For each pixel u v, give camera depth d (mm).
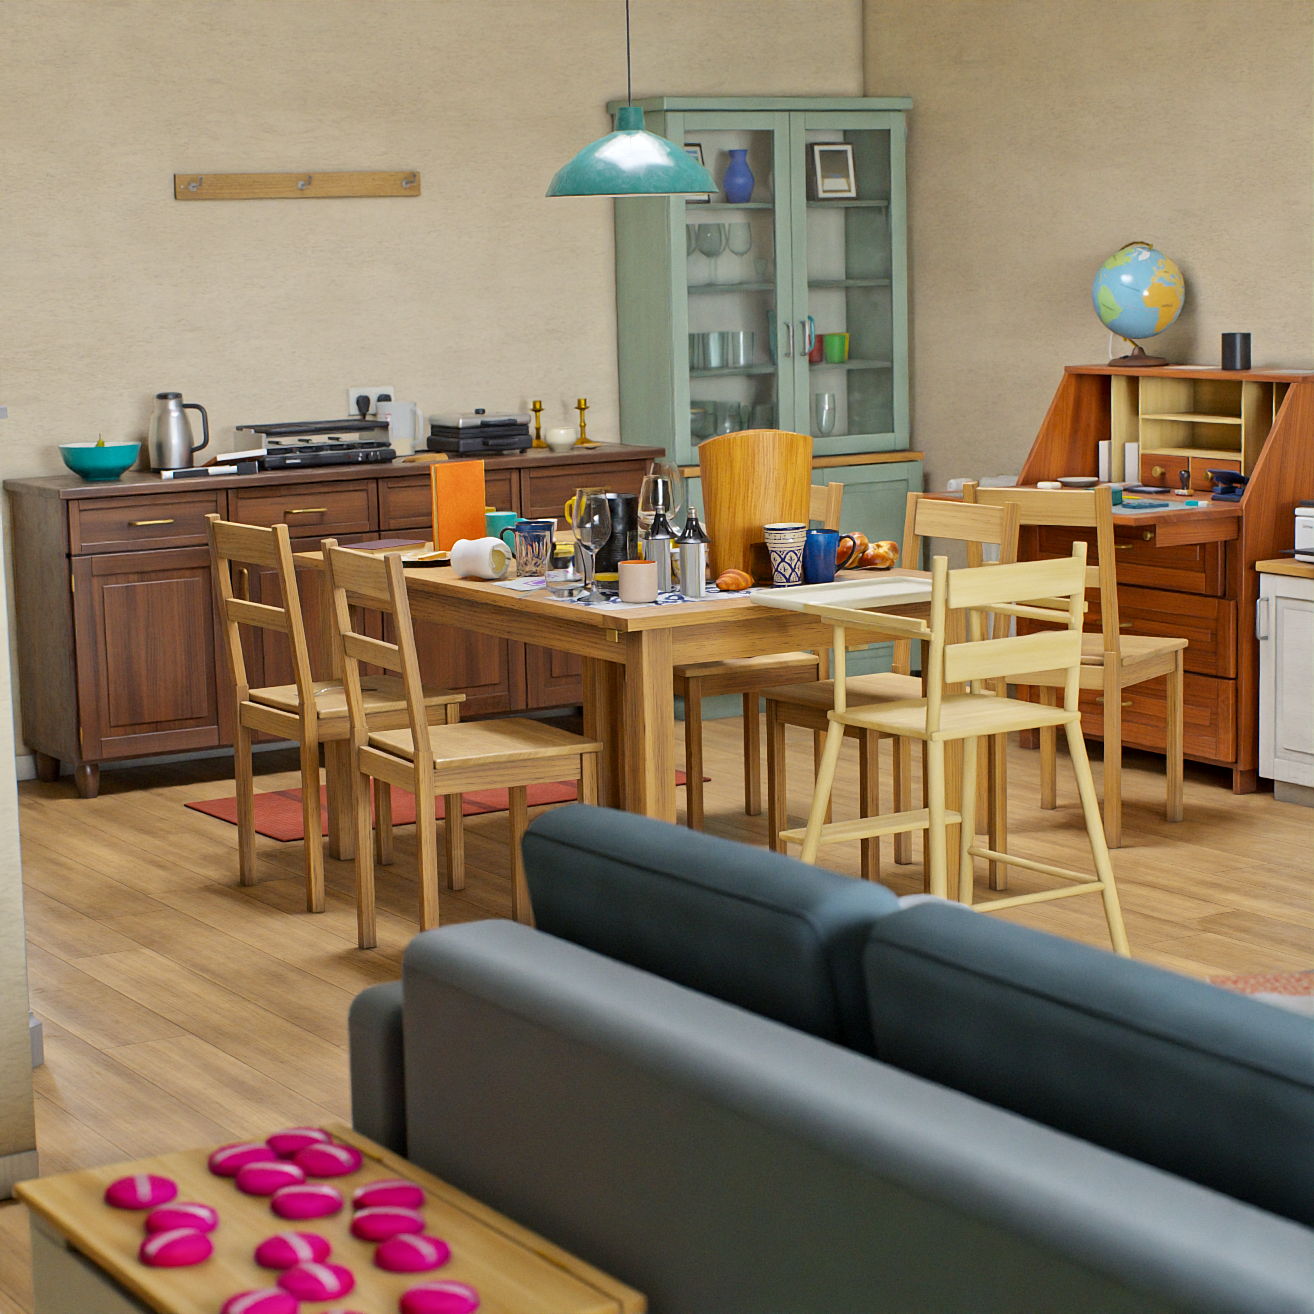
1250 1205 2468
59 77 8257
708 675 7144
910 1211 2602
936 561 5404
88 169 8331
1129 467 8384
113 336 8424
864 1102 2735
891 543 6569
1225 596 7728
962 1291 2546
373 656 6073
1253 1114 2431
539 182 9073
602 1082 3062
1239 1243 2335
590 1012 3106
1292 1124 2391
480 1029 3293
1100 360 8758
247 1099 5236
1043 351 8983
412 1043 3449
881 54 9545
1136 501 7852
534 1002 3191
